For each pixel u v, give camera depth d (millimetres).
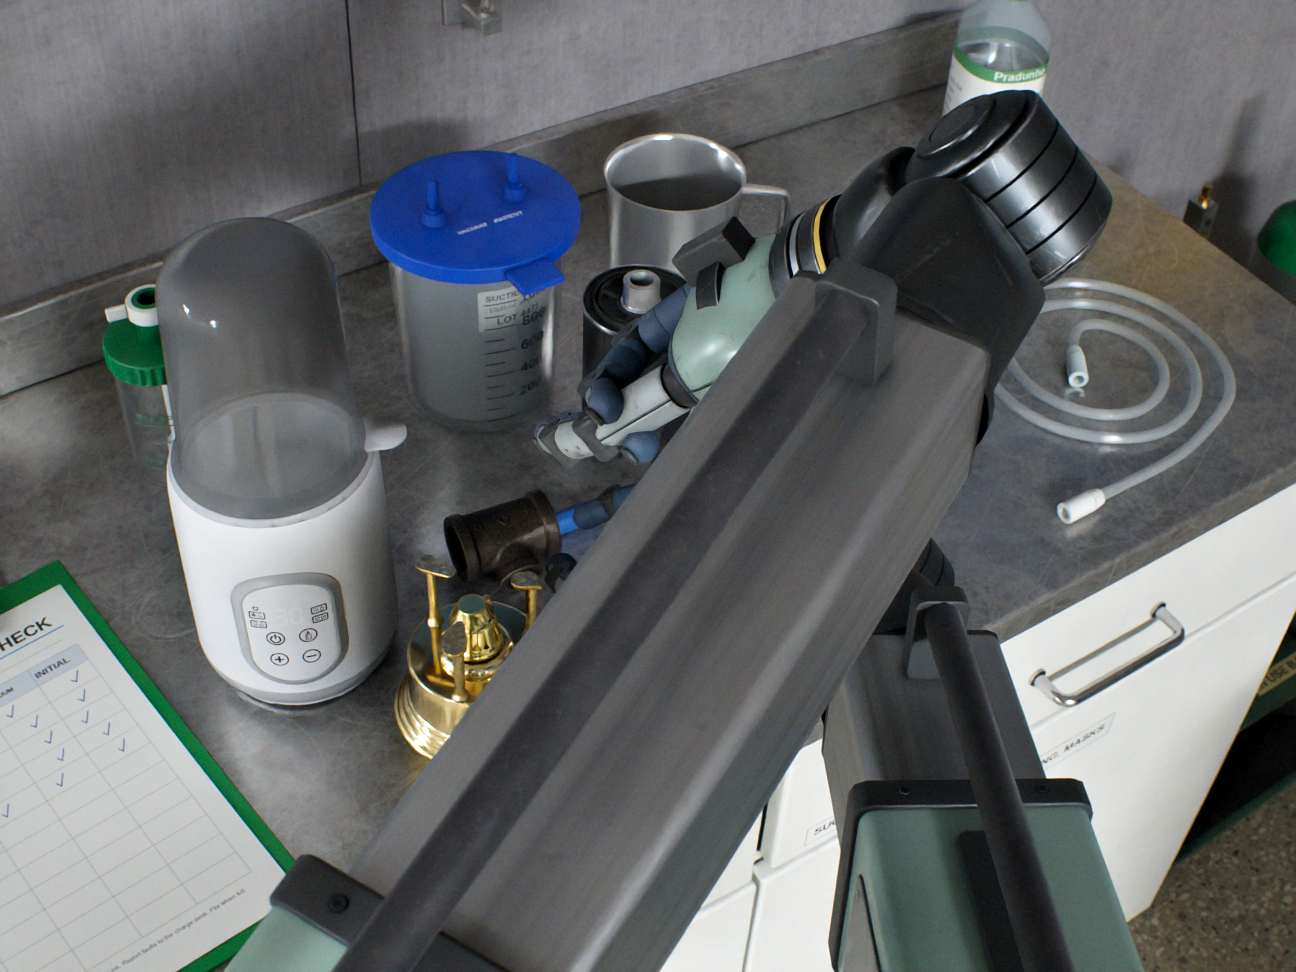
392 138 1265
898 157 617
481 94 1285
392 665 1029
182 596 1061
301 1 1141
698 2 1346
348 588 936
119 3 1062
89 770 955
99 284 1179
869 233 563
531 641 456
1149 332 1299
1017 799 544
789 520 475
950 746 624
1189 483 1176
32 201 1120
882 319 480
